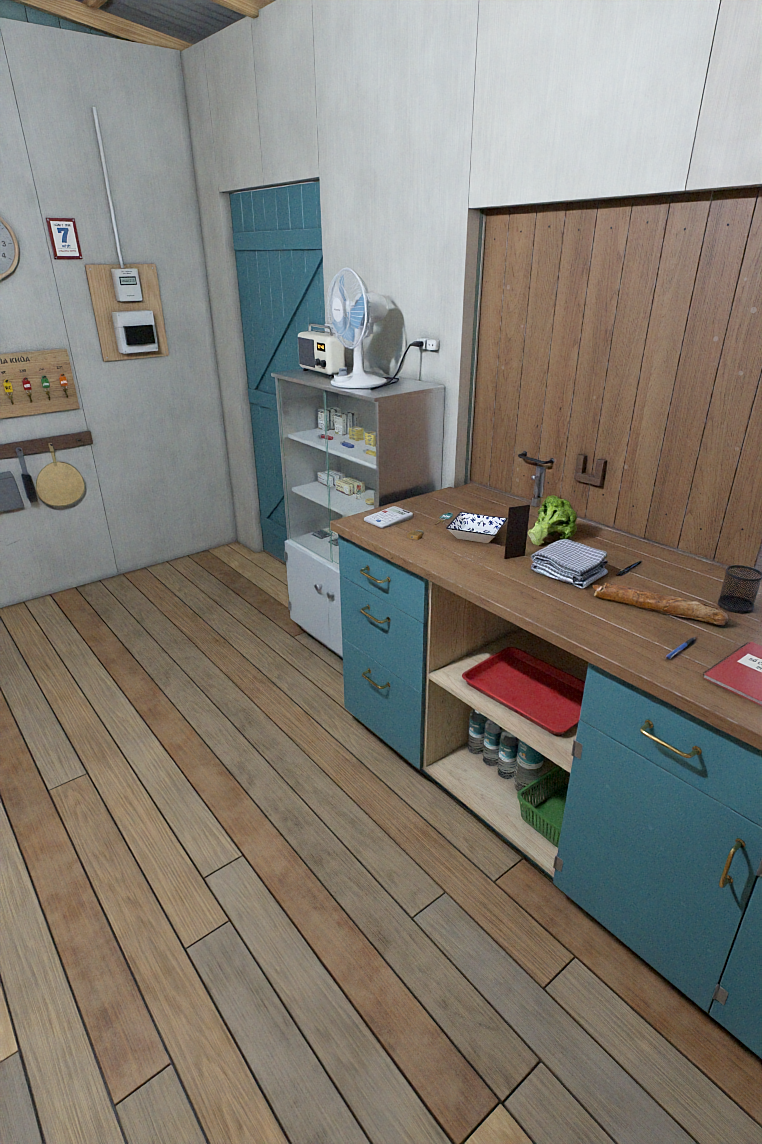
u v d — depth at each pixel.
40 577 3.812
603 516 2.257
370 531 2.254
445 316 2.439
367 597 2.352
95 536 3.928
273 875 2.111
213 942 1.911
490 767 2.409
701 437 1.918
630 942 1.797
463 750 2.492
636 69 1.691
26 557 3.725
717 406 1.858
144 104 3.327
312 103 2.681
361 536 2.216
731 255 1.724
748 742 1.319
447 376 2.519
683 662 1.521
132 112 3.306
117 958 1.873
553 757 1.855
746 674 1.455
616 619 1.699
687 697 1.402
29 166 3.124
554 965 1.841
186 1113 1.539
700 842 1.519
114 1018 1.729
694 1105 1.546
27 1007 1.759
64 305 3.409
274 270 3.349
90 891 2.069
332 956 1.868
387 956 1.867
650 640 1.608
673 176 1.692
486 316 2.409
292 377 2.742
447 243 2.334
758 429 1.791
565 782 2.338
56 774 2.534
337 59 2.503
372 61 2.370
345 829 2.275
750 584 1.749
